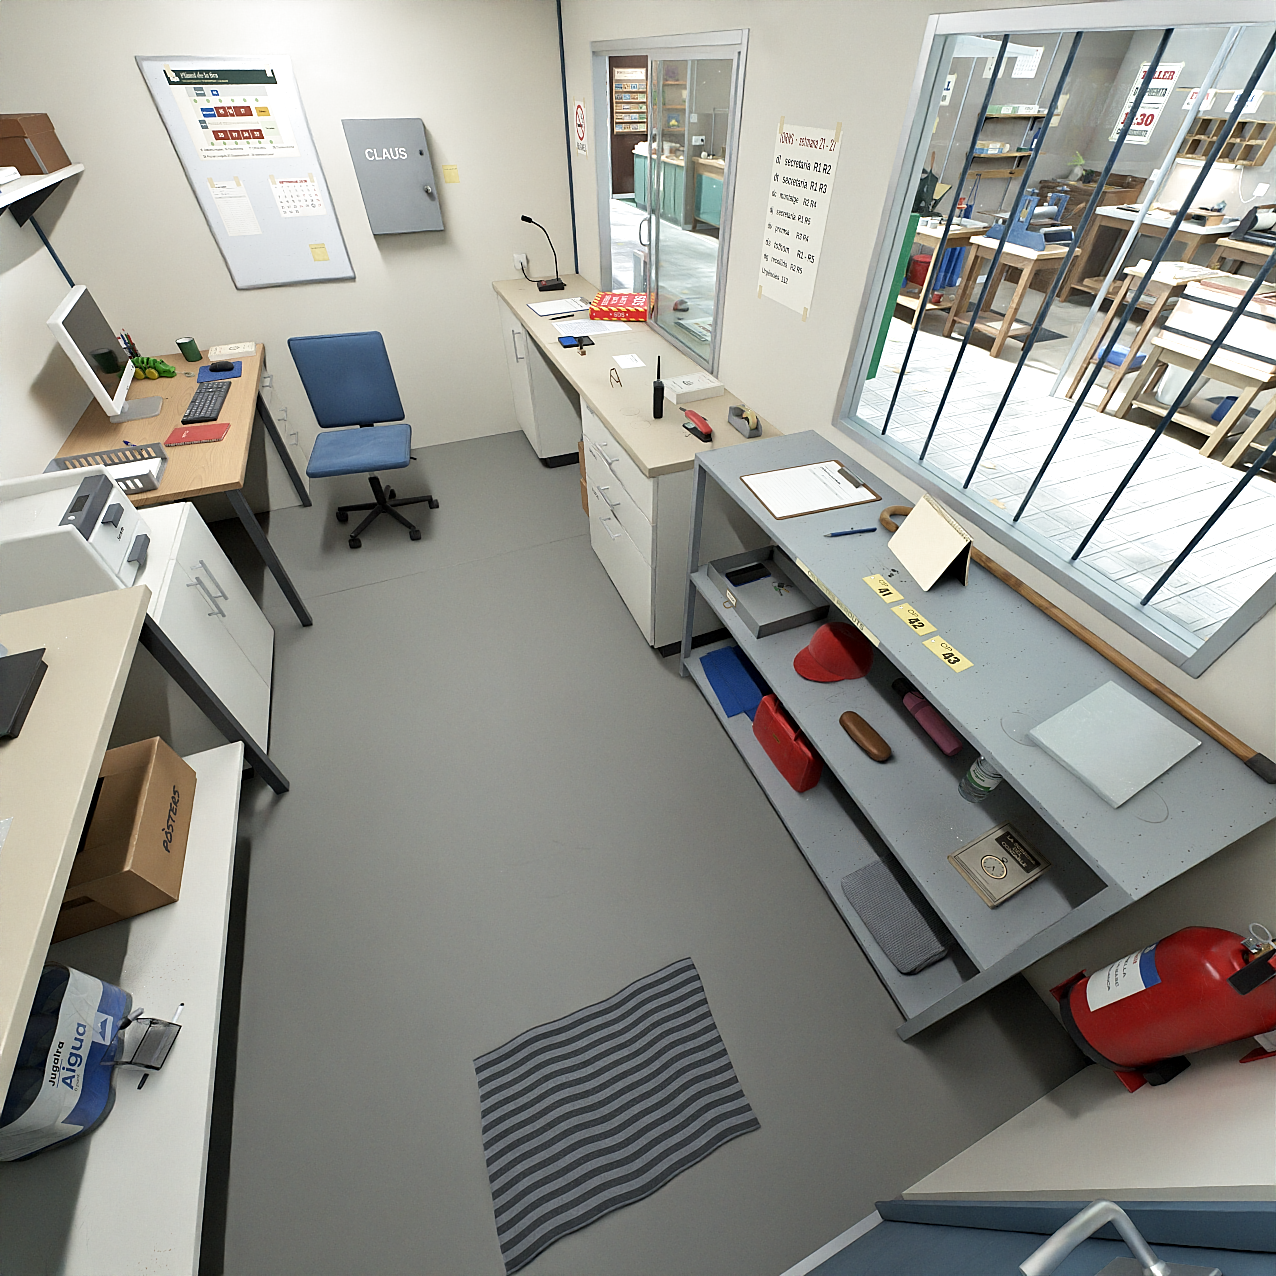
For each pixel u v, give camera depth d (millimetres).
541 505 3304
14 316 2186
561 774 2054
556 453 3558
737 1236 1241
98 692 1164
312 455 2787
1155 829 864
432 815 1938
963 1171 1173
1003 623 1184
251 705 2016
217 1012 1267
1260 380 3449
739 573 1973
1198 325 3635
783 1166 1322
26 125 2087
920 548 1279
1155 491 3479
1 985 792
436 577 2835
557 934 1675
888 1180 1306
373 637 2536
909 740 1503
